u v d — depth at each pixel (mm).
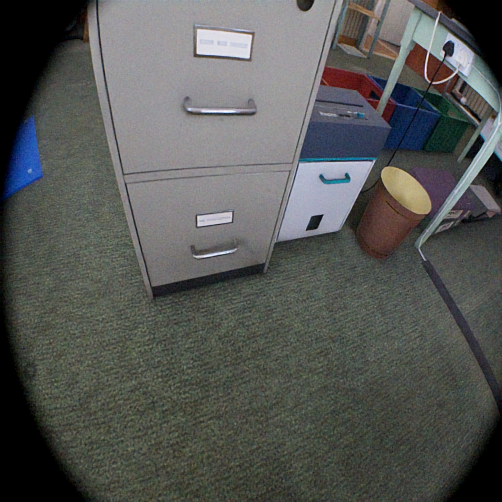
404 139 1663
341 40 3160
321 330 808
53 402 523
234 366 688
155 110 389
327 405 684
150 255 611
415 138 1693
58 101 1179
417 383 776
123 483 484
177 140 440
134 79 345
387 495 580
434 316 949
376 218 947
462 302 1031
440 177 1309
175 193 516
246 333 746
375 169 1462
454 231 1324
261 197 618
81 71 1398
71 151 992
